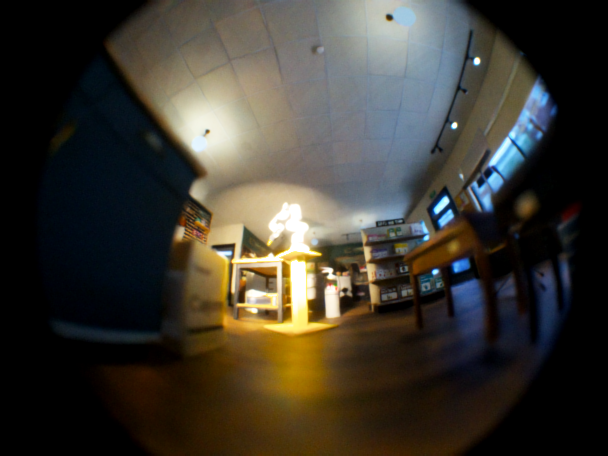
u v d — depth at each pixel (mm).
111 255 215
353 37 1012
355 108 2044
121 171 246
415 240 2286
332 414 185
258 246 6575
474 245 363
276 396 262
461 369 181
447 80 1188
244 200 4232
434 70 1133
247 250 5588
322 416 182
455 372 184
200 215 3218
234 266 4802
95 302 134
